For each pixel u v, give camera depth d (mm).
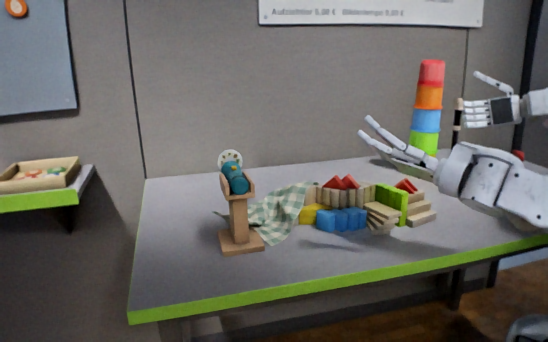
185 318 690
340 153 1419
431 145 1175
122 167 1231
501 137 1594
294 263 730
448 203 988
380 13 1287
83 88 1129
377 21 1293
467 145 654
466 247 769
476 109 1087
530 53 1491
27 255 1234
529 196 570
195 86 1212
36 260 1247
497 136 1587
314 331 1618
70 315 1340
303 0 1210
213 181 1201
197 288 661
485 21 1406
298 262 733
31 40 1035
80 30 1077
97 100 1150
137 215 1292
